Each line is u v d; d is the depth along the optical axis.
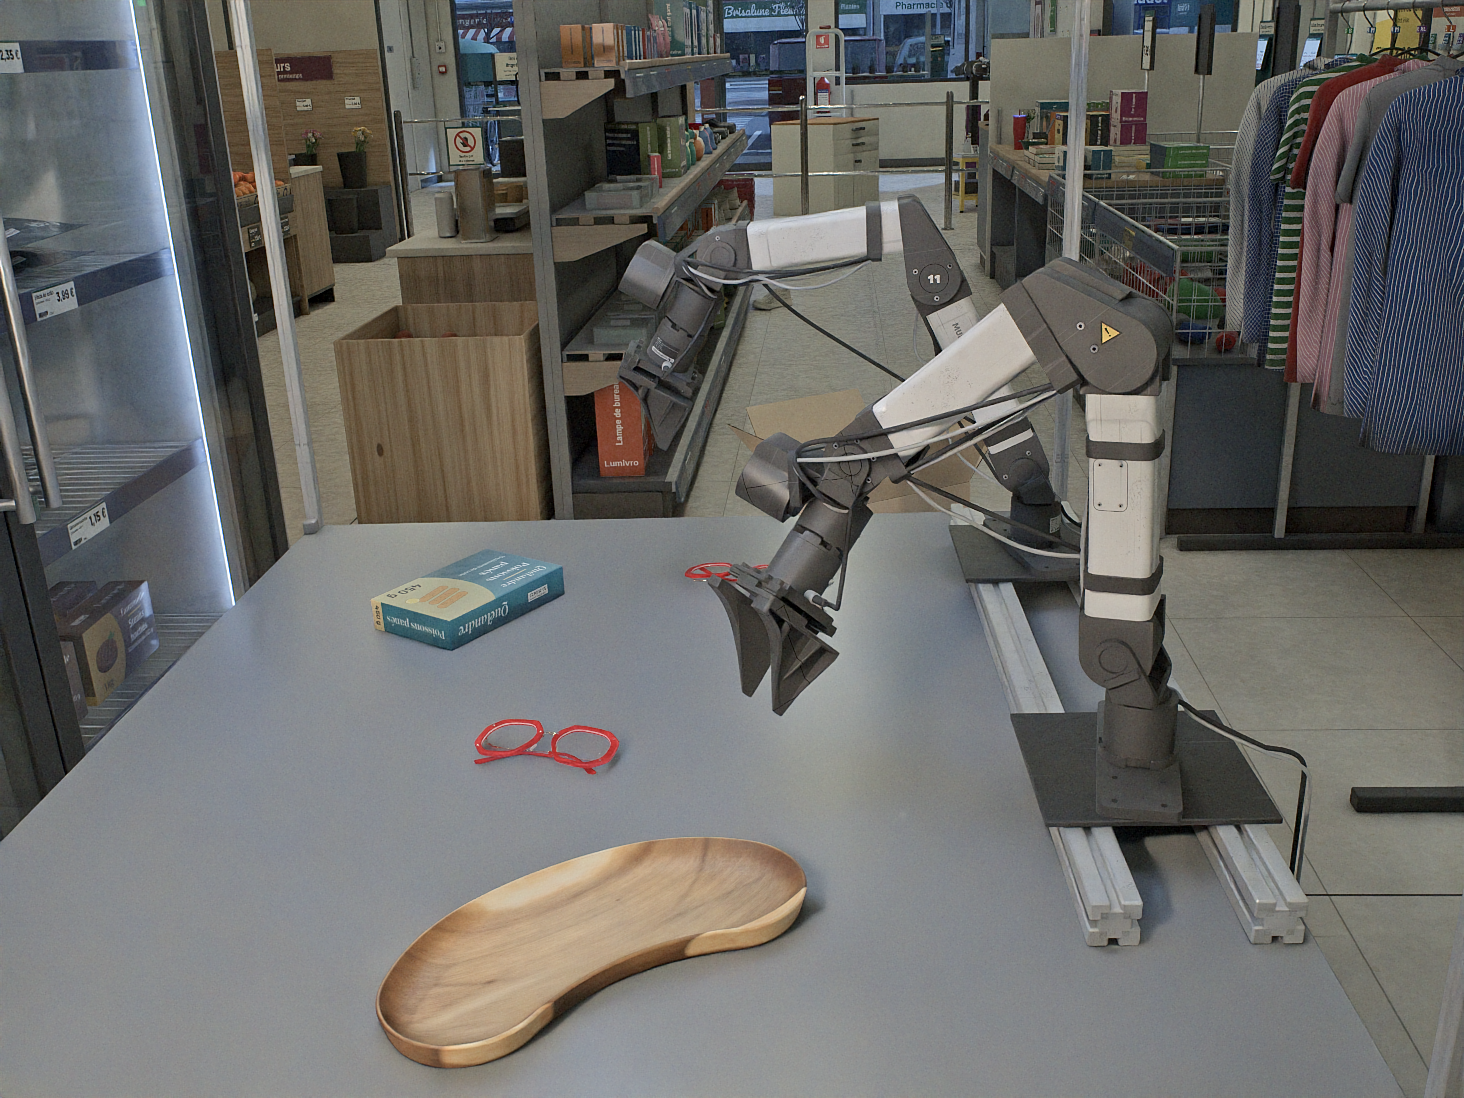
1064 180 5.505
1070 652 1.542
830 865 1.159
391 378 4.049
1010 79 8.056
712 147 6.210
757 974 1.025
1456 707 2.926
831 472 1.200
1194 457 3.887
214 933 1.095
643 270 1.628
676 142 4.881
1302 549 3.845
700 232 5.699
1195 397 3.826
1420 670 3.101
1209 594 3.567
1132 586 1.127
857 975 1.020
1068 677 1.482
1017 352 1.111
